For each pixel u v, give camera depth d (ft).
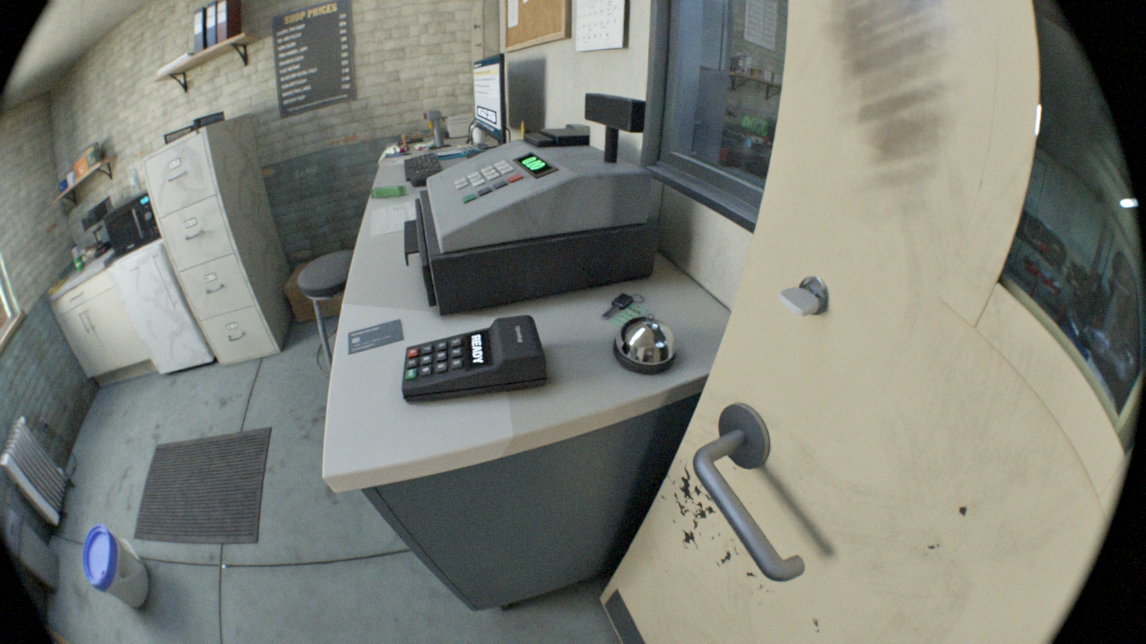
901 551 0.449
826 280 0.655
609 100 1.653
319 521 3.487
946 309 0.389
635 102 1.503
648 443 1.671
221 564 2.626
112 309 3.730
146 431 3.801
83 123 2.242
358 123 5.994
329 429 1.220
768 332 0.852
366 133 6.173
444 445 1.210
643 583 1.918
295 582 2.784
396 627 2.648
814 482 0.733
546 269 1.839
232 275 4.736
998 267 0.266
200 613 1.946
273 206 6.114
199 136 3.338
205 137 3.404
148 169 3.049
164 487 3.109
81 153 2.571
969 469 0.324
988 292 0.292
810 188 0.639
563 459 1.474
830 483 0.682
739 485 1.030
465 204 1.761
